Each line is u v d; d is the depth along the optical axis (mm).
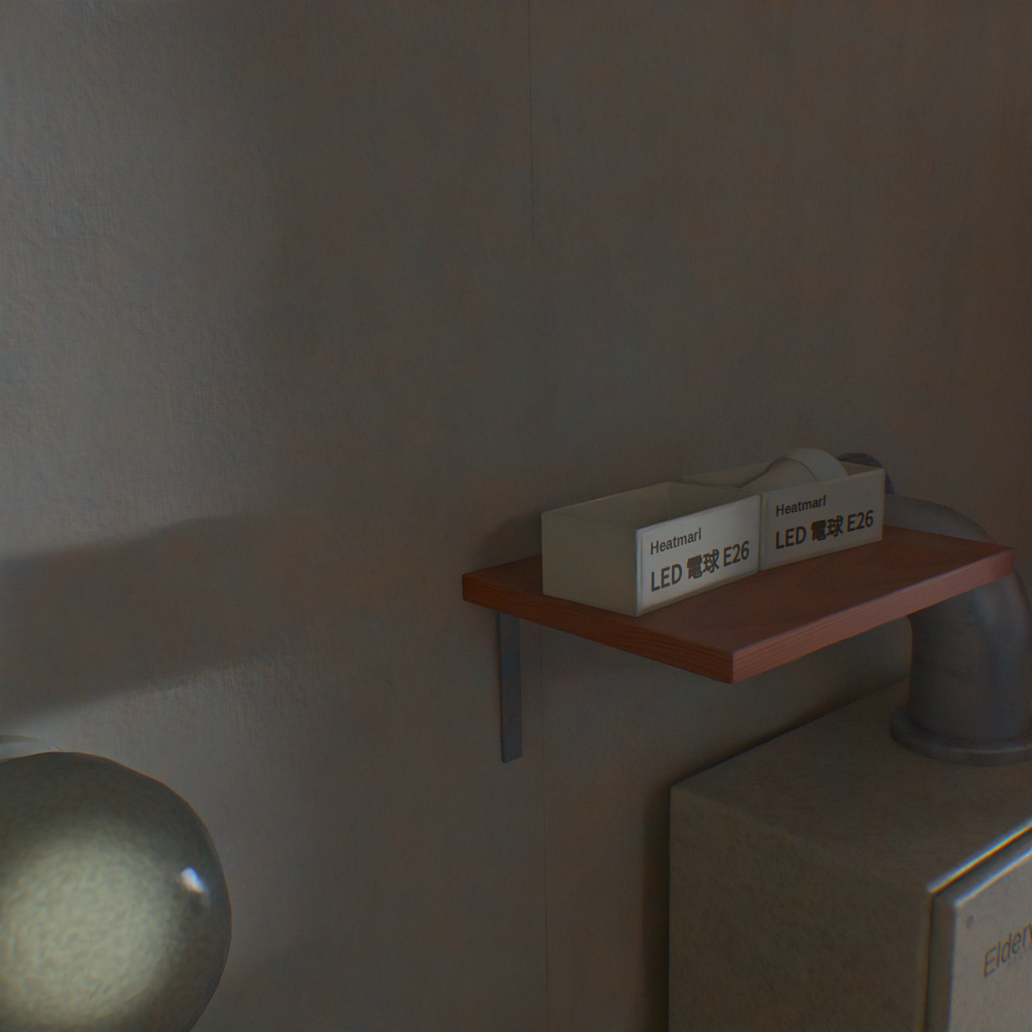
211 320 653
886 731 1009
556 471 839
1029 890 832
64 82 585
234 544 683
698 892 915
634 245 856
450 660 801
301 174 676
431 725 799
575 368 836
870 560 806
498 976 876
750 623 684
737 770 943
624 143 835
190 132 630
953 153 1109
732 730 1018
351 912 778
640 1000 991
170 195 628
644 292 870
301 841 744
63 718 632
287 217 674
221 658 688
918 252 1095
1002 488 1265
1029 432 1286
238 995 730
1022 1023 858
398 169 717
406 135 717
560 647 868
